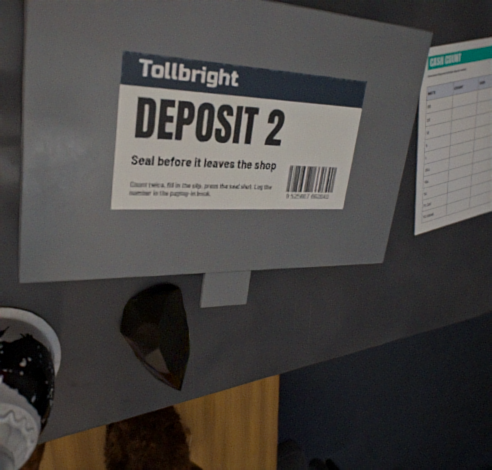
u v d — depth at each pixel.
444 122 0.328
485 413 2.075
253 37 0.223
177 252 0.238
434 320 0.382
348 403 1.732
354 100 0.253
